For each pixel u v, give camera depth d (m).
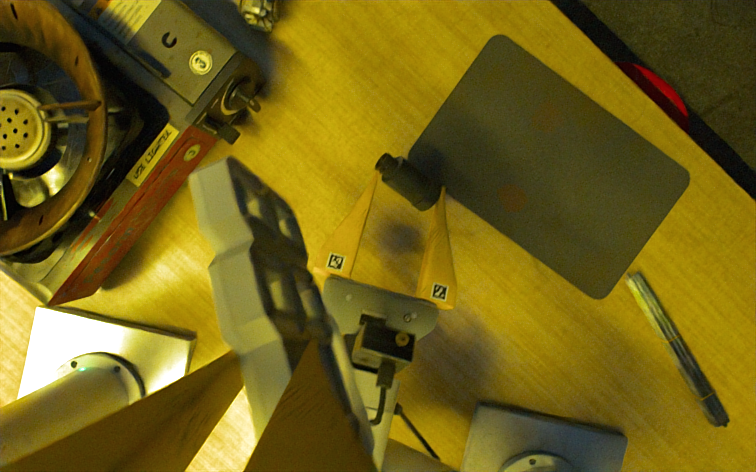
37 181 0.423
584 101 0.505
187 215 0.507
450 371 0.516
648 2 1.247
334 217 0.509
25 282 0.420
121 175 0.417
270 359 0.164
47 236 0.364
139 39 0.410
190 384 0.137
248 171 0.218
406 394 0.517
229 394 0.158
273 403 0.158
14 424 0.360
